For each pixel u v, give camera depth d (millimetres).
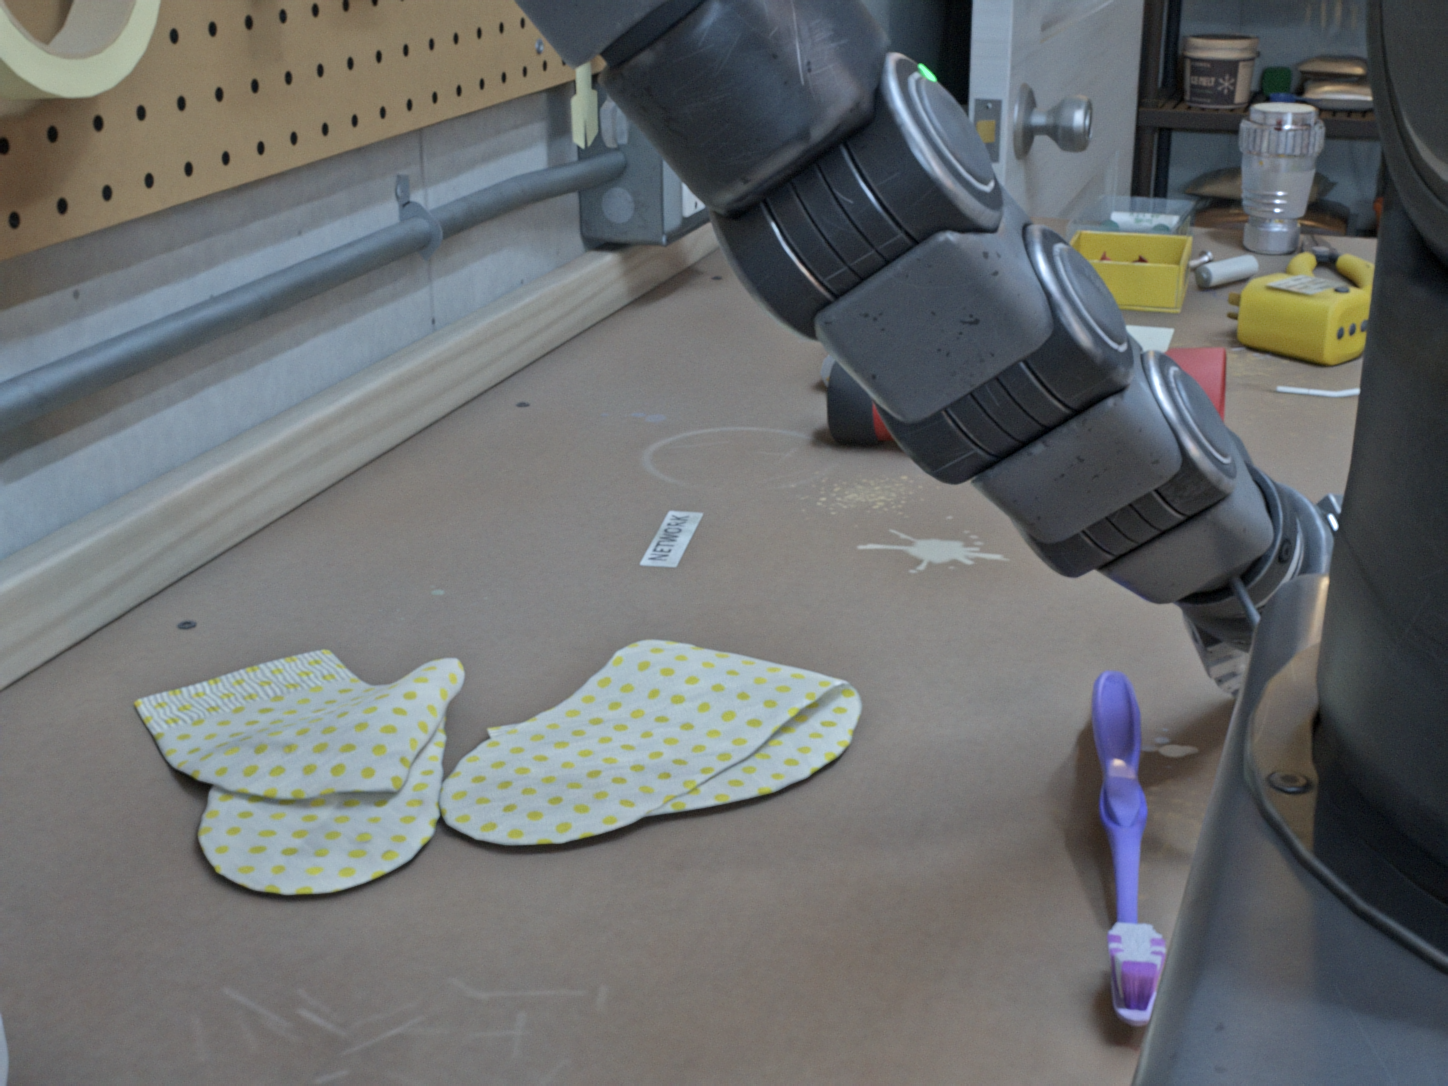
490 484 856
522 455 894
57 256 687
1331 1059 160
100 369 692
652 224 1115
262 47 754
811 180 401
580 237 1137
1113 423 437
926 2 1885
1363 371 194
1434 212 177
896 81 396
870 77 391
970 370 422
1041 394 428
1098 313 425
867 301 411
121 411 734
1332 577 201
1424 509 176
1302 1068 159
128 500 729
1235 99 4671
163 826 567
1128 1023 459
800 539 788
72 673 669
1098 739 576
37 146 635
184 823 569
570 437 920
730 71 382
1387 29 180
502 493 844
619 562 766
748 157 391
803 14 383
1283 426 929
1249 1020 165
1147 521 470
